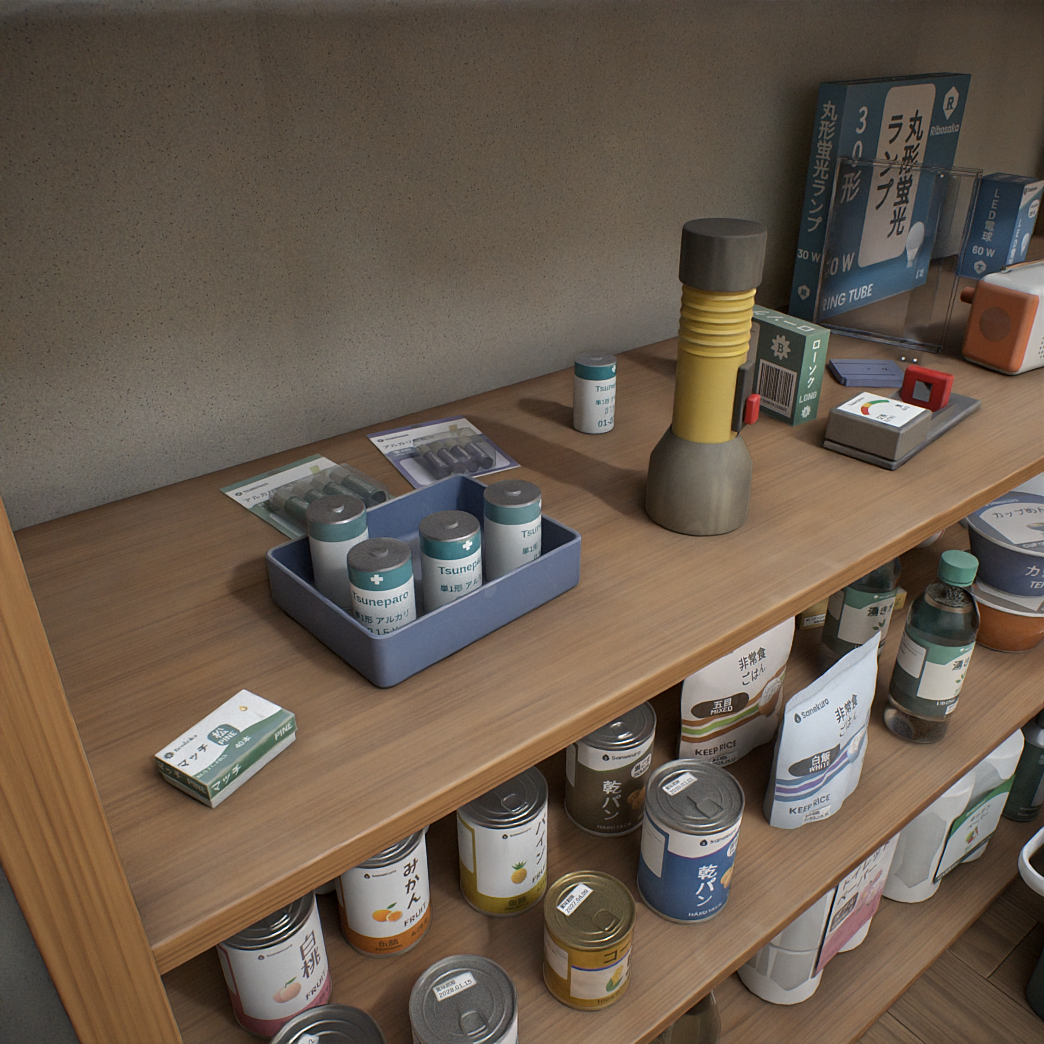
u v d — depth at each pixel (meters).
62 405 0.690
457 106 0.792
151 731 0.497
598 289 0.978
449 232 0.838
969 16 1.186
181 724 0.502
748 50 0.973
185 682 0.532
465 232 0.848
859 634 1.080
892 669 1.153
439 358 0.887
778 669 1.013
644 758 0.892
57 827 0.330
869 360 0.957
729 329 0.607
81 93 0.616
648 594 0.607
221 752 0.459
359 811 0.449
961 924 1.346
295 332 0.784
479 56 0.785
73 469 0.714
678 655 0.553
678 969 0.803
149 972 0.385
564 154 0.881
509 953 0.817
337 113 0.730
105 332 0.688
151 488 0.760
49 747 0.315
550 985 0.782
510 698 0.520
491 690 0.526
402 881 0.774
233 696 0.495
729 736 1.000
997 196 1.193
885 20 1.088
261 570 0.633
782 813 0.928
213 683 0.531
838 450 0.784
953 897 1.387
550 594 0.595
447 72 0.773
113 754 0.482
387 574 0.511
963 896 1.388
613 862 0.902
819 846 0.917
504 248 0.882
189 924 0.395
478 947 0.823
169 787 0.462
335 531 0.556
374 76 0.736
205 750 0.460
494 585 0.553
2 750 0.305
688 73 0.935
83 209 0.645
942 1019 1.322
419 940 0.825
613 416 0.824
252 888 0.411
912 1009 1.336
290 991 0.725
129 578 0.625
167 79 0.645
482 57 0.788
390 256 0.811
